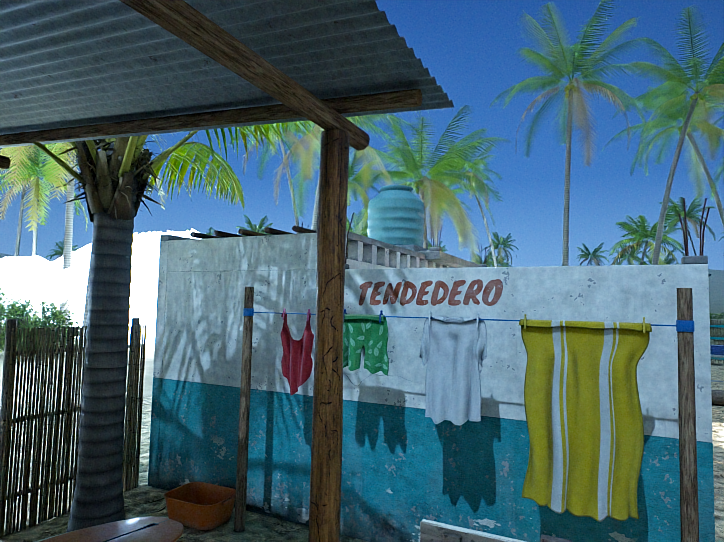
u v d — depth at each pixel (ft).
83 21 5.422
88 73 6.896
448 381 10.437
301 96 5.761
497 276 11.096
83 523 10.498
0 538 11.798
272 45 5.594
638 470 8.752
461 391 10.187
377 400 12.163
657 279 9.730
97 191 10.930
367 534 12.033
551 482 9.450
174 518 12.745
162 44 5.871
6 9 5.286
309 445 12.917
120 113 8.494
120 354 11.100
